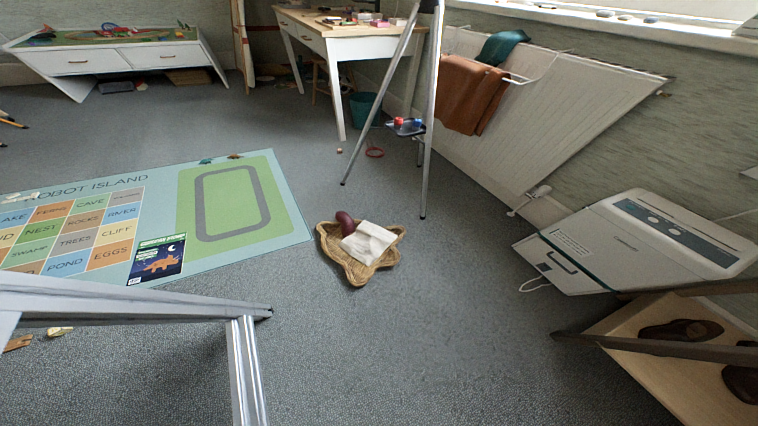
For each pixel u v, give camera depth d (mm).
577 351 718
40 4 1732
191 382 635
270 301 795
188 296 417
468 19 931
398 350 704
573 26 641
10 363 652
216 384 634
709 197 580
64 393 611
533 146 848
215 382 637
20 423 569
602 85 604
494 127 956
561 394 642
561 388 651
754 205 527
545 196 968
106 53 1644
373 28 1032
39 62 1563
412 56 1219
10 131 1507
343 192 1196
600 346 588
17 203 1067
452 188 1246
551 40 722
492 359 695
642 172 671
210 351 687
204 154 1395
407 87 1381
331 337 723
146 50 1708
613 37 603
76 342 692
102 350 680
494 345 722
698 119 542
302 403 612
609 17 596
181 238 958
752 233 547
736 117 497
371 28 1030
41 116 1661
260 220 1042
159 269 858
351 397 623
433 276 880
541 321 777
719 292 599
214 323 741
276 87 2198
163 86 2133
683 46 516
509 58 782
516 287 859
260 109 1856
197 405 602
